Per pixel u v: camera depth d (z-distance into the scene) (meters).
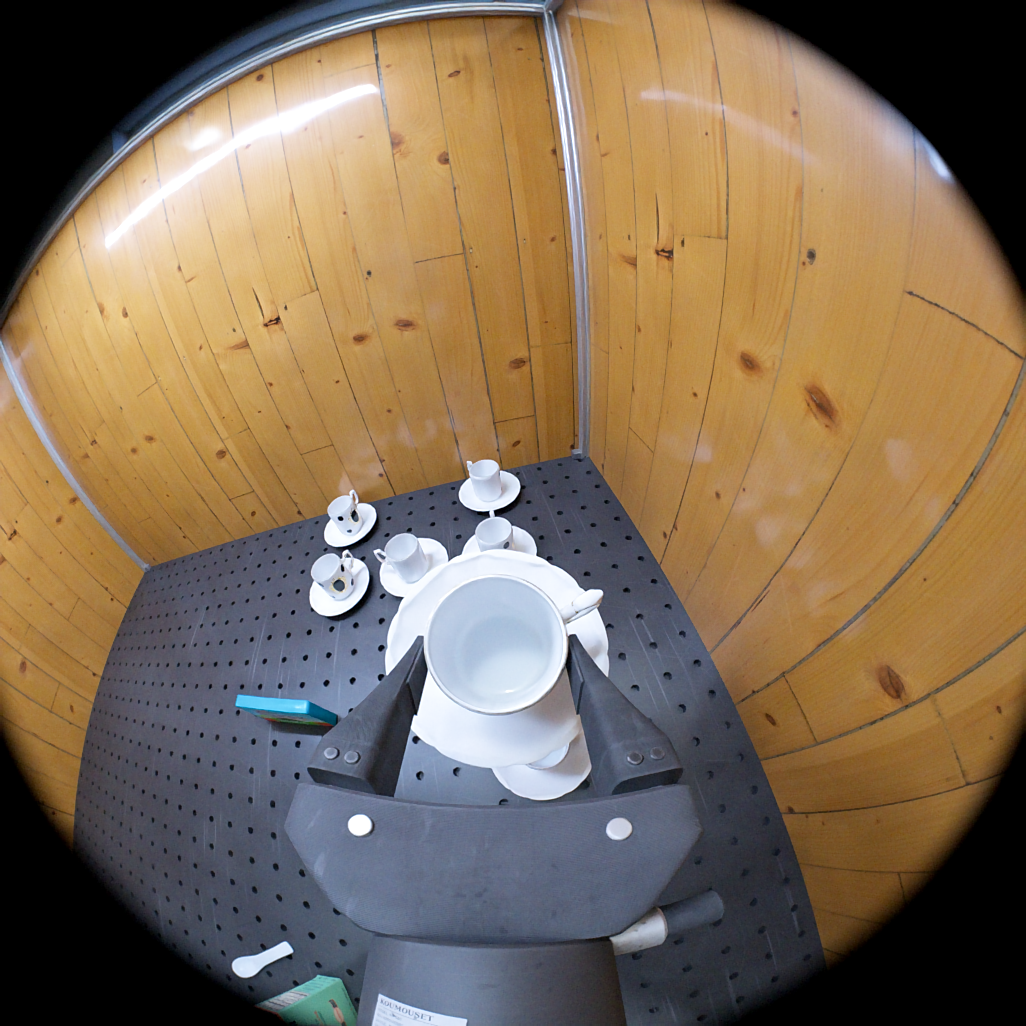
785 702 0.238
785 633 0.245
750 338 0.218
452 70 0.188
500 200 0.377
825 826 0.134
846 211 0.075
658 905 0.169
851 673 0.158
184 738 0.318
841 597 0.175
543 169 0.345
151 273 0.250
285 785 0.298
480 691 0.169
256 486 0.626
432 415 0.630
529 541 0.572
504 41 0.150
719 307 0.239
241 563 0.638
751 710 0.297
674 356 0.341
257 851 0.209
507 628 0.189
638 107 0.164
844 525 0.169
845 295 0.112
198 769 0.283
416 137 0.272
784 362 0.191
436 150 0.296
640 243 0.308
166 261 0.253
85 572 0.407
